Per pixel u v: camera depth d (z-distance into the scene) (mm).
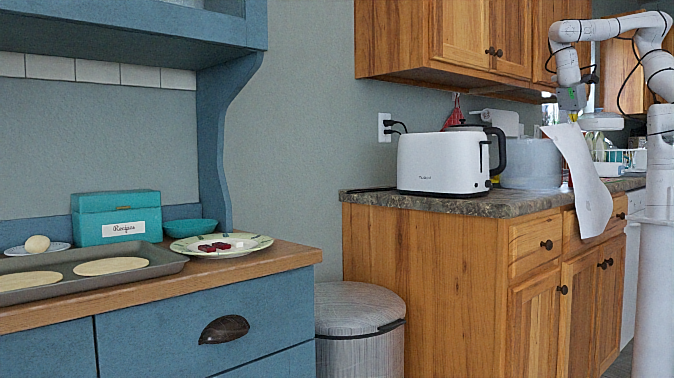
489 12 1610
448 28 1441
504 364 1195
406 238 1389
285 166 1421
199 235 1060
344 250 1600
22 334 591
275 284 878
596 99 3400
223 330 780
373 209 1484
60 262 818
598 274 1647
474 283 1223
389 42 1478
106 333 667
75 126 1010
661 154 1228
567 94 1517
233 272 795
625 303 2014
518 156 2524
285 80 1404
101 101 1045
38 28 742
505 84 1779
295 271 910
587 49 2320
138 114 1105
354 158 1629
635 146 3713
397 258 1421
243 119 1309
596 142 2404
